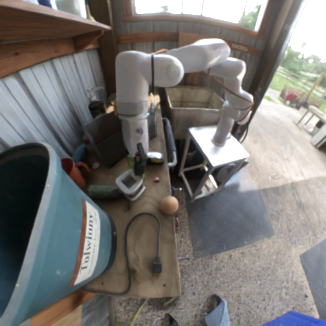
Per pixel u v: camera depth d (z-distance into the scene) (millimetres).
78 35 410
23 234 200
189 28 763
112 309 637
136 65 187
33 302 58
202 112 888
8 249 149
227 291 732
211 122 975
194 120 956
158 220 393
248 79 1139
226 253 952
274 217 1100
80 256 150
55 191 115
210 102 1242
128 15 633
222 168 1387
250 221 1116
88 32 412
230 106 582
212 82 1222
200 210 1237
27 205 228
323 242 786
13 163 170
